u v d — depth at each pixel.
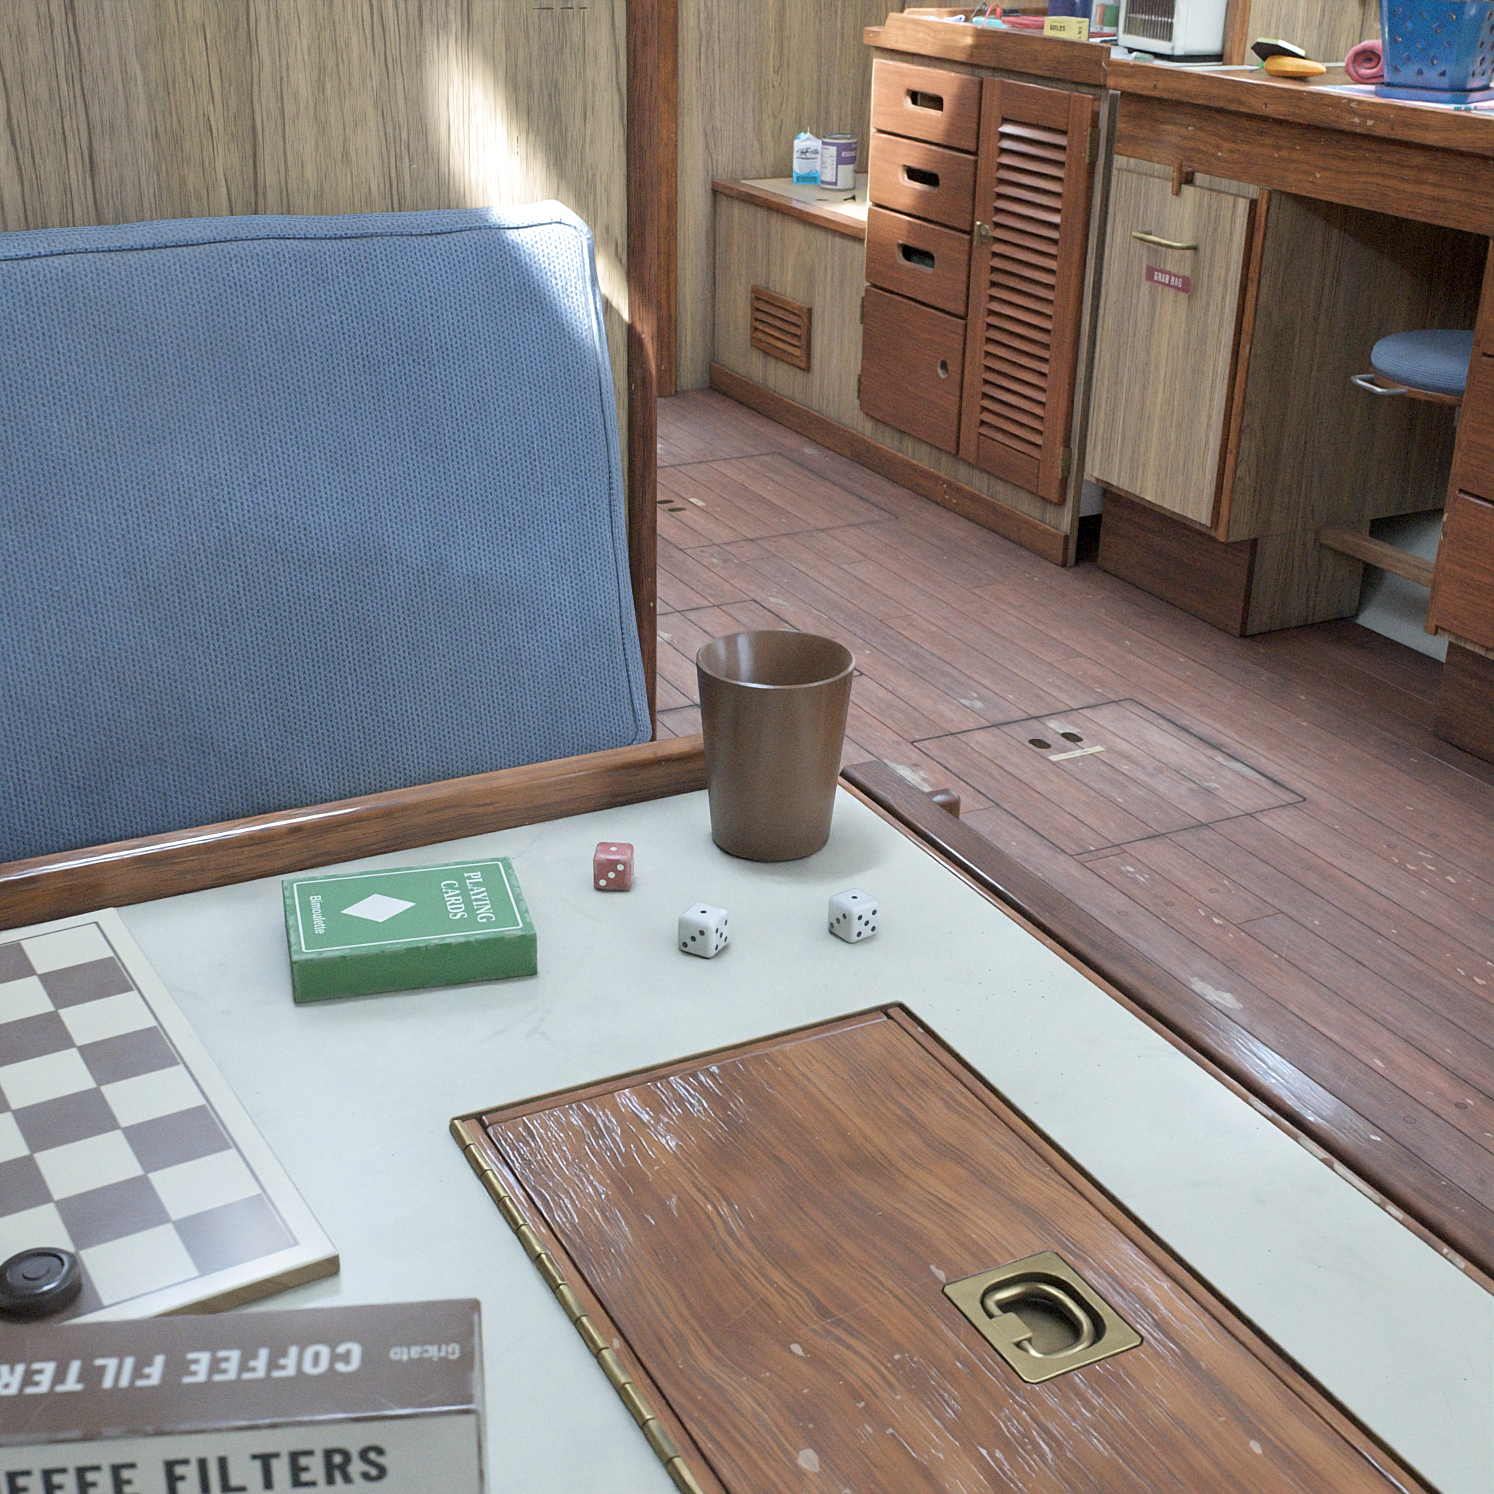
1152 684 2.971
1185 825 2.541
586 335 1.385
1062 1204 0.647
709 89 4.288
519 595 1.379
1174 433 3.106
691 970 0.777
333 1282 0.605
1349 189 2.716
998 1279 0.613
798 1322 0.593
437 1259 0.616
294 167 1.342
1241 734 2.808
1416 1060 2.051
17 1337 0.390
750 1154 0.669
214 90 1.300
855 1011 0.753
